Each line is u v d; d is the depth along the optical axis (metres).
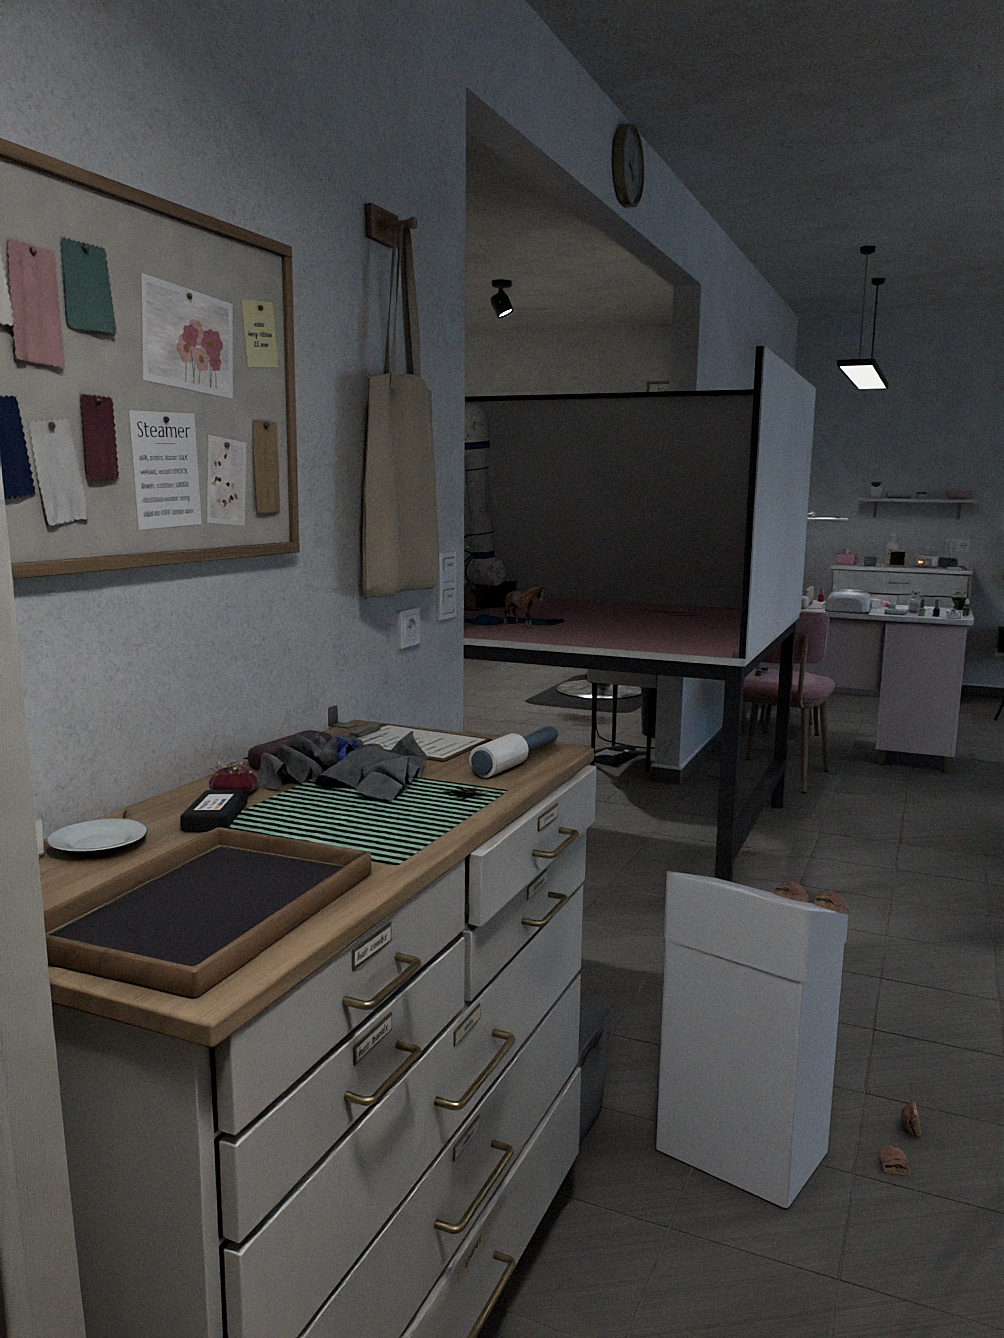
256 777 1.473
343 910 1.074
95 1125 0.935
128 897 1.084
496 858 1.353
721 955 1.917
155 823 1.340
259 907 1.063
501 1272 1.543
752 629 3.071
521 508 4.616
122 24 1.304
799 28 2.550
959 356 6.472
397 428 1.948
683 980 1.981
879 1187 1.977
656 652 3.136
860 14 2.471
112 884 1.075
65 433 1.256
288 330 1.644
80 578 1.317
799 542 3.963
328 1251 1.064
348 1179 1.091
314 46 1.679
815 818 4.195
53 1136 0.842
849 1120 2.186
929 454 6.635
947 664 4.782
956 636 4.746
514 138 2.501
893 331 6.600
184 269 1.425
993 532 6.559
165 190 1.398
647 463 4.354
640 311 6.666
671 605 4.394
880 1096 2.275
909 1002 2.694
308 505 1.774
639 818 4.167
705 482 4.271
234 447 1.555
